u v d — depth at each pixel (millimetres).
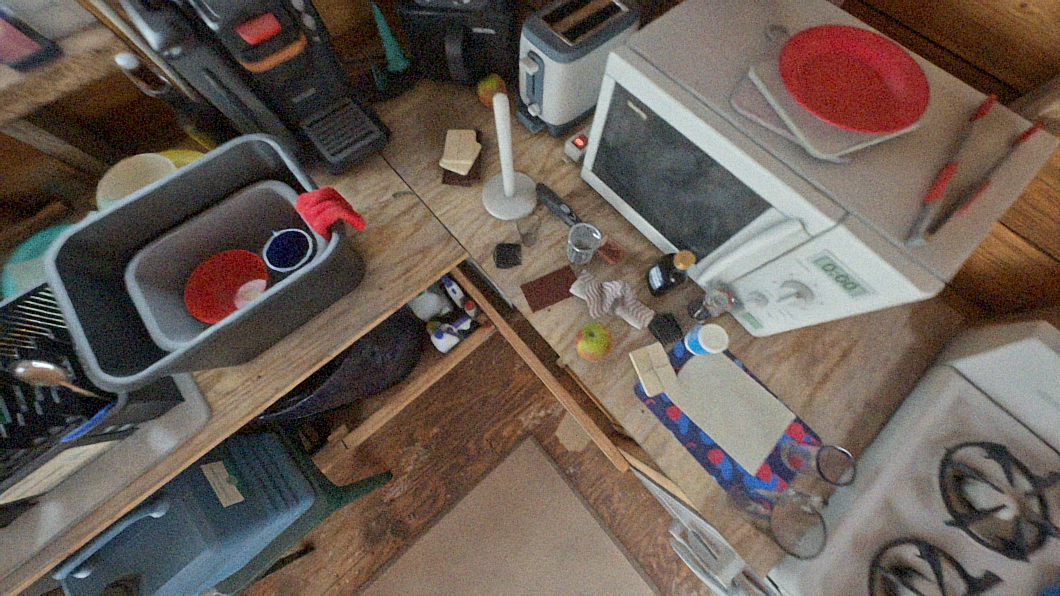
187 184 567
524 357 1342
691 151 480
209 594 1147
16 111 599
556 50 628
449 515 1313
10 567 526
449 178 745
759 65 440
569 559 1271
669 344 648
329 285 592
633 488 1351
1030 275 662
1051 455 566
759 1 504
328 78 736
